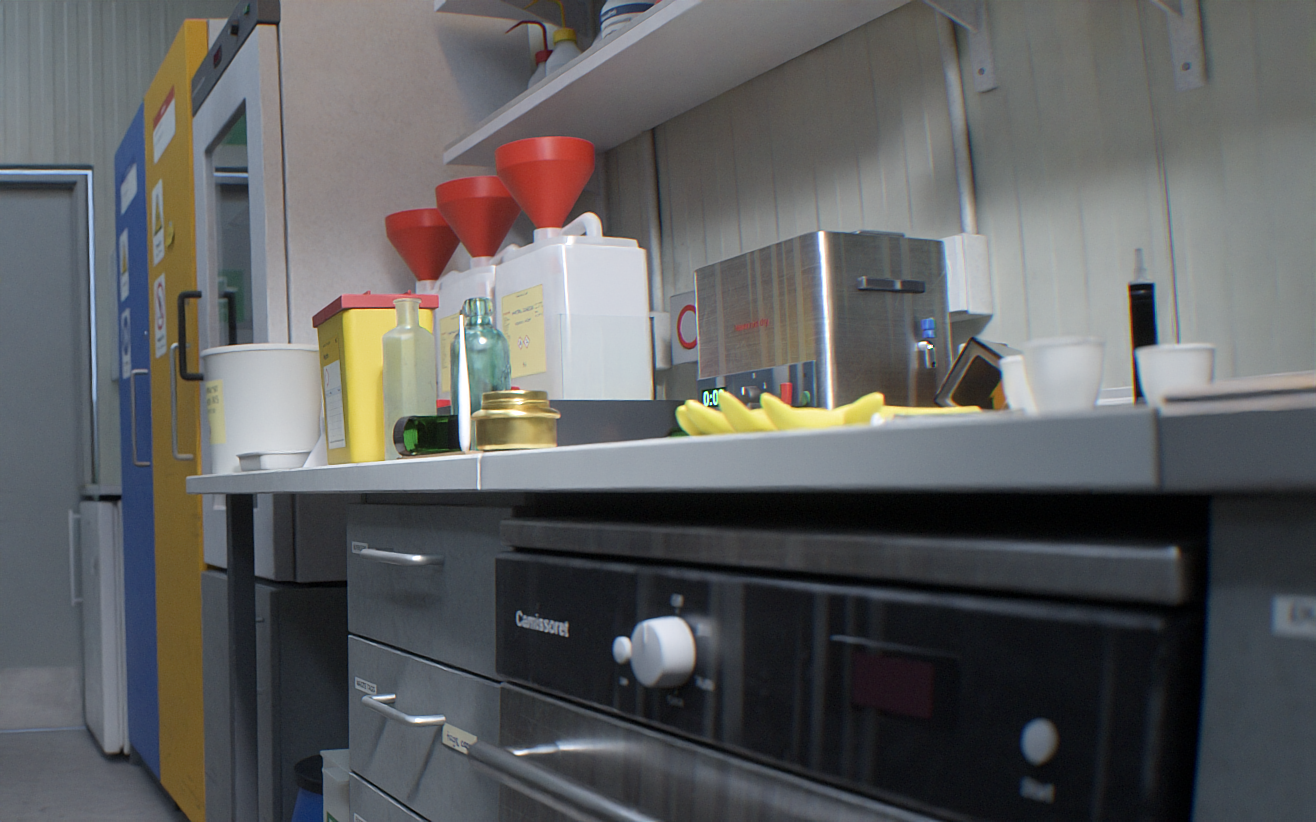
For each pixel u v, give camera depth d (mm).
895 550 510
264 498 2206
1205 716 348
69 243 4542
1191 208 917
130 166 3557
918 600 489
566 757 832
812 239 1054
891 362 1055
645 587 722
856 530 559
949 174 1256
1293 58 801
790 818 584
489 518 992
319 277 2155
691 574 674
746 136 1656
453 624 1071
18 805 3473
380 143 2167
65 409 4554
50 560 4559
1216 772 341
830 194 1482
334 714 2179
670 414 1471
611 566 764
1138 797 359
